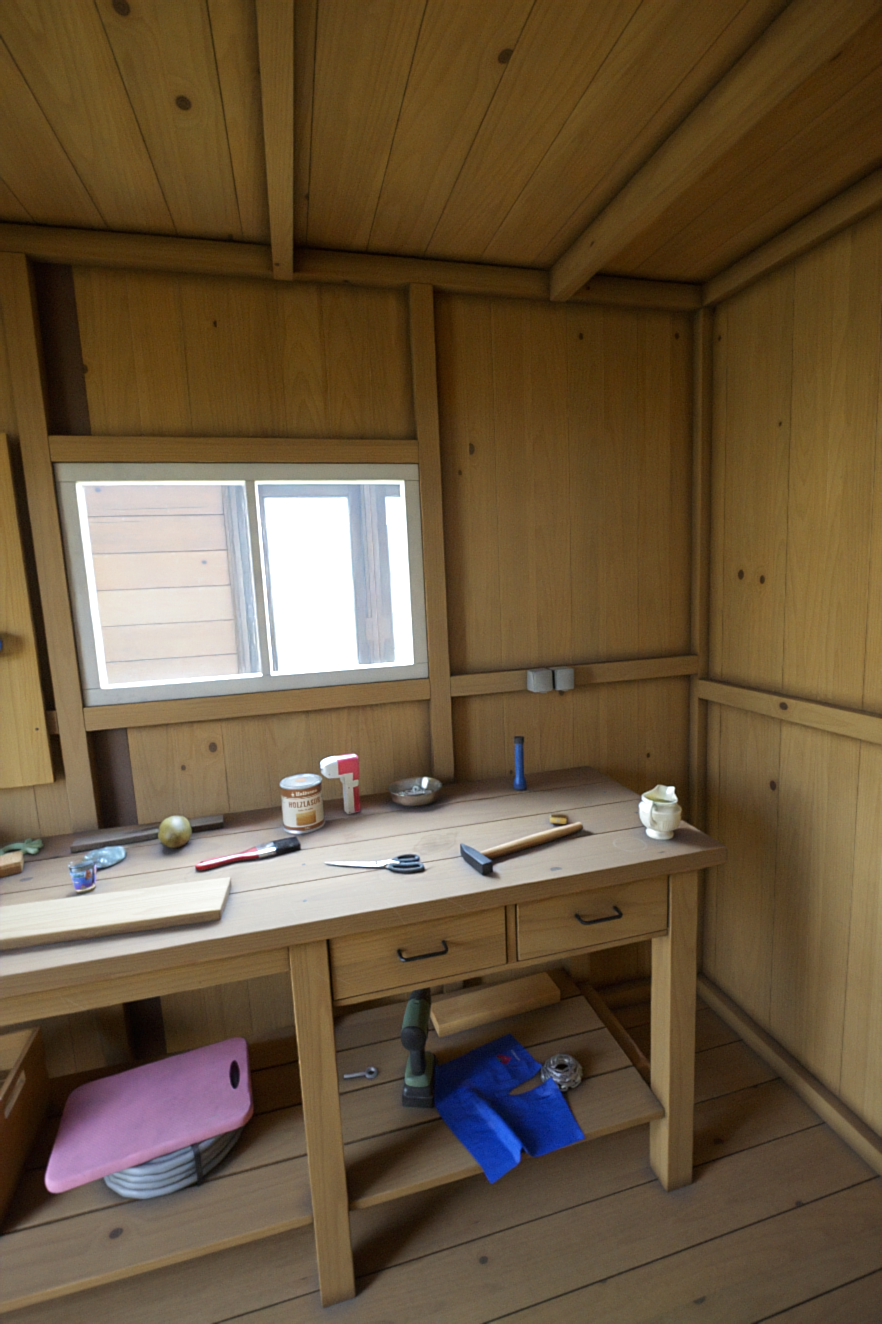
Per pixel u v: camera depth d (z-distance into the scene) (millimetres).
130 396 1398
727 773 1805
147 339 1391
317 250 1424
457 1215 1310
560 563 1726
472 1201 1338
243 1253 1251
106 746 1476
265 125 902
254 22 815
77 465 1362
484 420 1619
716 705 1829
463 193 1230
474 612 1678
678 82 947
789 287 1449
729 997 1872
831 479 1379
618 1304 1131
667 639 1847
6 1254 1074
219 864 1220
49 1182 1102
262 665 1521
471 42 861
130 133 1021
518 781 1585
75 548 1382
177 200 1219
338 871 1179
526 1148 1231
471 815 1435
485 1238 1260
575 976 1776
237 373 1449
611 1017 1630
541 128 1044
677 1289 1150
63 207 1227
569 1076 1383
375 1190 1166
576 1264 1202
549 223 1354
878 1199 1295
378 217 1308
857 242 1270
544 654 1748
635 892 1217
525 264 1548
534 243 1442
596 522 1738
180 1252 1068
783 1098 1562
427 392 1531
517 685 1695
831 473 1378
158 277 1381
